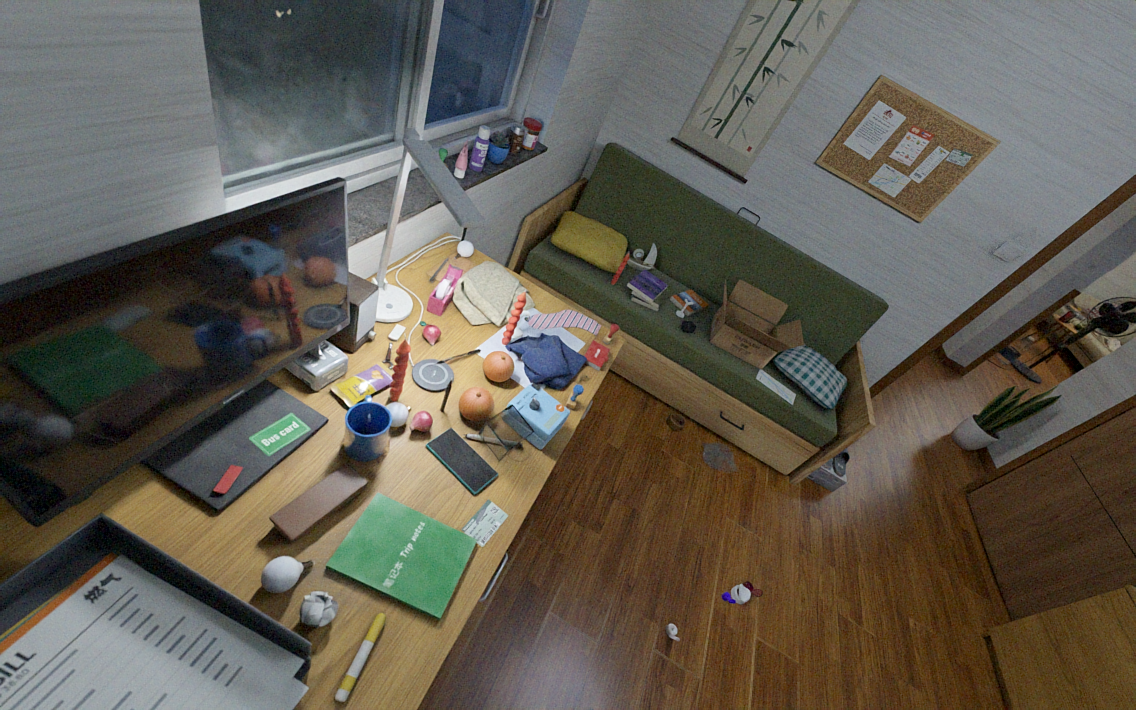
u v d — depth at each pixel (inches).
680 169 103.08
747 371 90.76
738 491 91.33
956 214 89.28
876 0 77.55
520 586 63.67
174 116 25.37
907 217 92.43
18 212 21.67
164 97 24.45
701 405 96.09
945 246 92.74
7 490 21.08
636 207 103.06
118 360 22.85
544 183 89.58
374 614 30.07
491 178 66.58
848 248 99.33
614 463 84.35
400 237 53.14
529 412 42.62
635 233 105.50
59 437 22.04
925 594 91.60
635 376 98.30
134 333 22.94
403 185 39.31
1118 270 258.45
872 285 101.55
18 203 21.50
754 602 75.83
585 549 70.94
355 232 44.29
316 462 35.16
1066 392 124.39
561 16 66.23
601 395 95.03
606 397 95.19
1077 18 70.70
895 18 77.88
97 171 23.57
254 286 28.26
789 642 73.33
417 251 56.60
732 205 103.17
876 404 136.05
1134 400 98.27
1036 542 98.97
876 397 138.96
